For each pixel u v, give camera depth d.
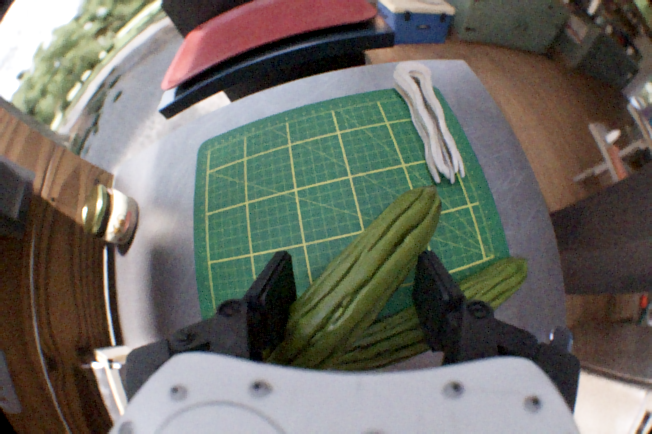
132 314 0.183
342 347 0.085
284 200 0.189
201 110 1.523
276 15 0.300
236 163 0.208
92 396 0.086
